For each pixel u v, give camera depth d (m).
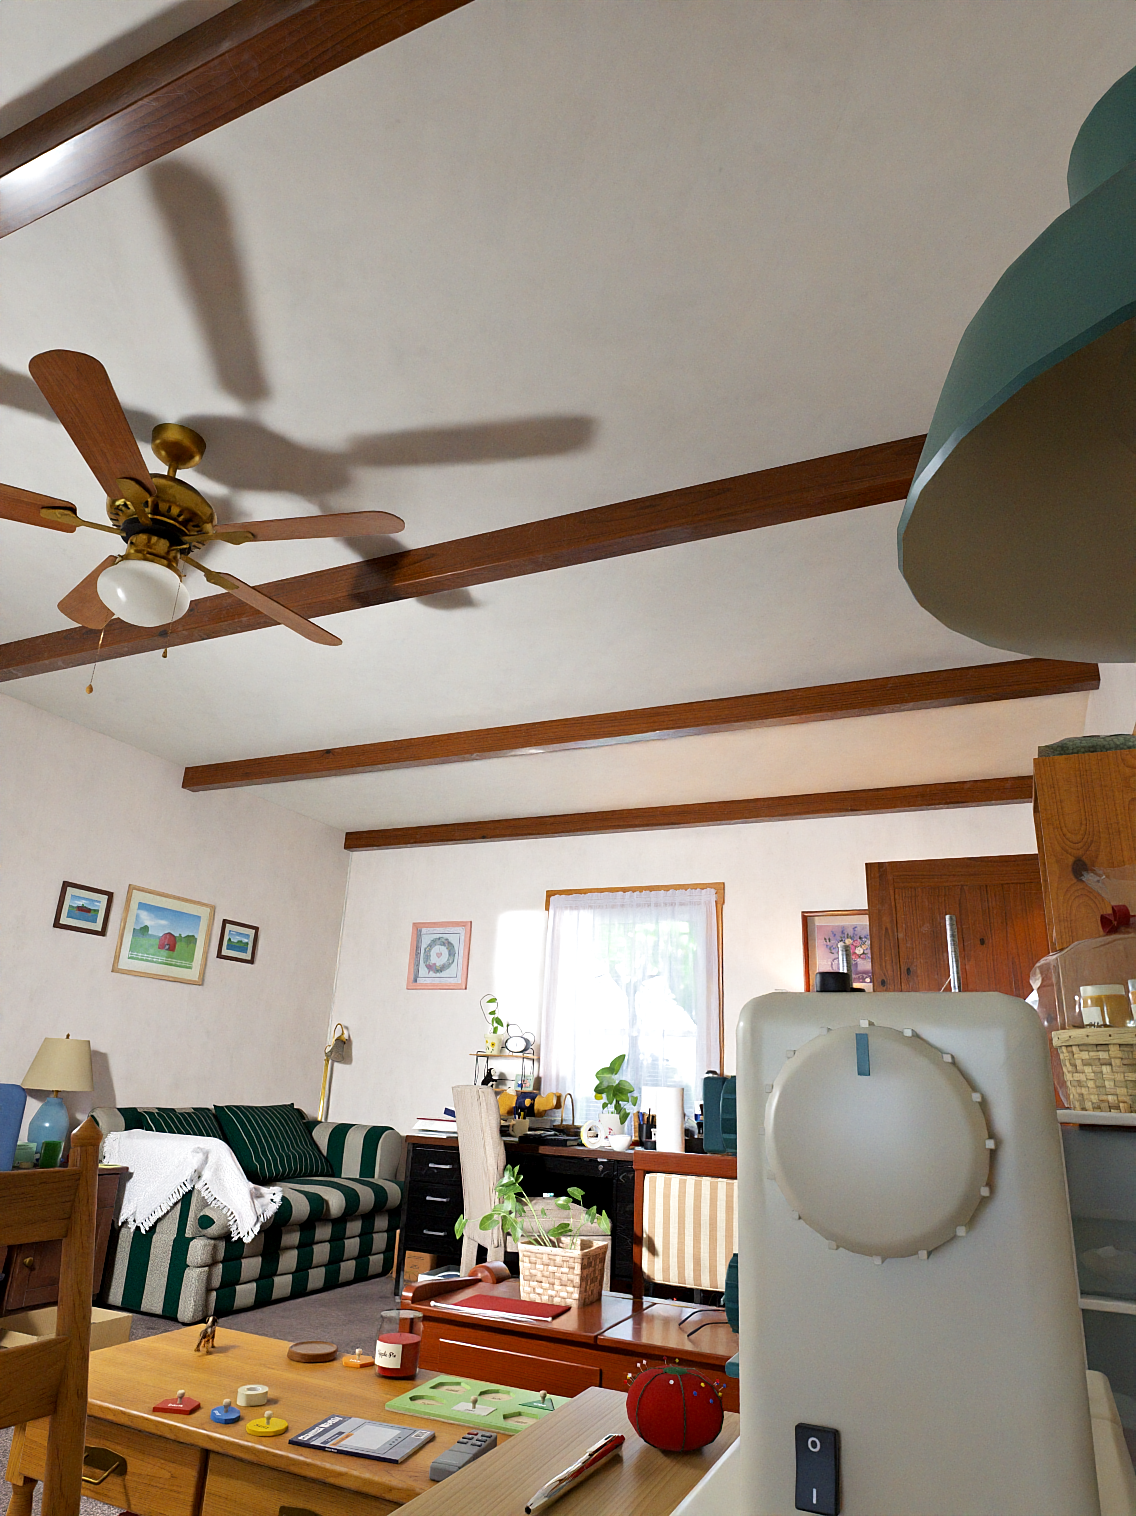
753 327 2.012
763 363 2.111
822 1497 0.306
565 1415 0.722
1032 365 0.156
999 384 0.164
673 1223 2.587
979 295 1.901
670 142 1.623
